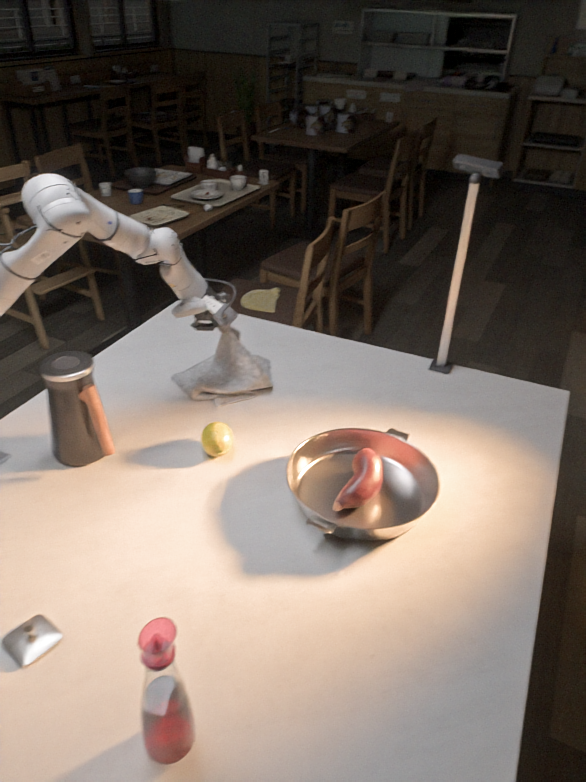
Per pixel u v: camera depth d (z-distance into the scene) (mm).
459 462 1480
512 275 4312
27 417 1583
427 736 938
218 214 2970
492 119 5921
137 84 6564
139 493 1360
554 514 2345
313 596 1143
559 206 5730
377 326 3608
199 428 1564
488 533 1289
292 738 929
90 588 1145
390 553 1235
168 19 7361
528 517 1332
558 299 3994
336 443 1474
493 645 1070
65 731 930
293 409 1646
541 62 5983
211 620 1095
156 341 1936
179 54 7536
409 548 1248
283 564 1204
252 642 1061
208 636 1068
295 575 1183
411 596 1150
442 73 7028
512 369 3237
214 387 1677
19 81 5497
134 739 922
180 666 1020
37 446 1487
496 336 3543
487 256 4609
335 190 4541
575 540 2237
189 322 2051
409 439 1550
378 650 1055
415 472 1416
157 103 6284
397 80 6370
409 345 3425
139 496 1352
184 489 1374
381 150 6509
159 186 3312
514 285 4166
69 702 966
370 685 1002
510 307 3874
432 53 6511
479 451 1518
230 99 7524
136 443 1506
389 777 888
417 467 1412
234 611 1112
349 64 6741
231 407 1646
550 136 6024
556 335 3573
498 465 1475
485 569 1209
